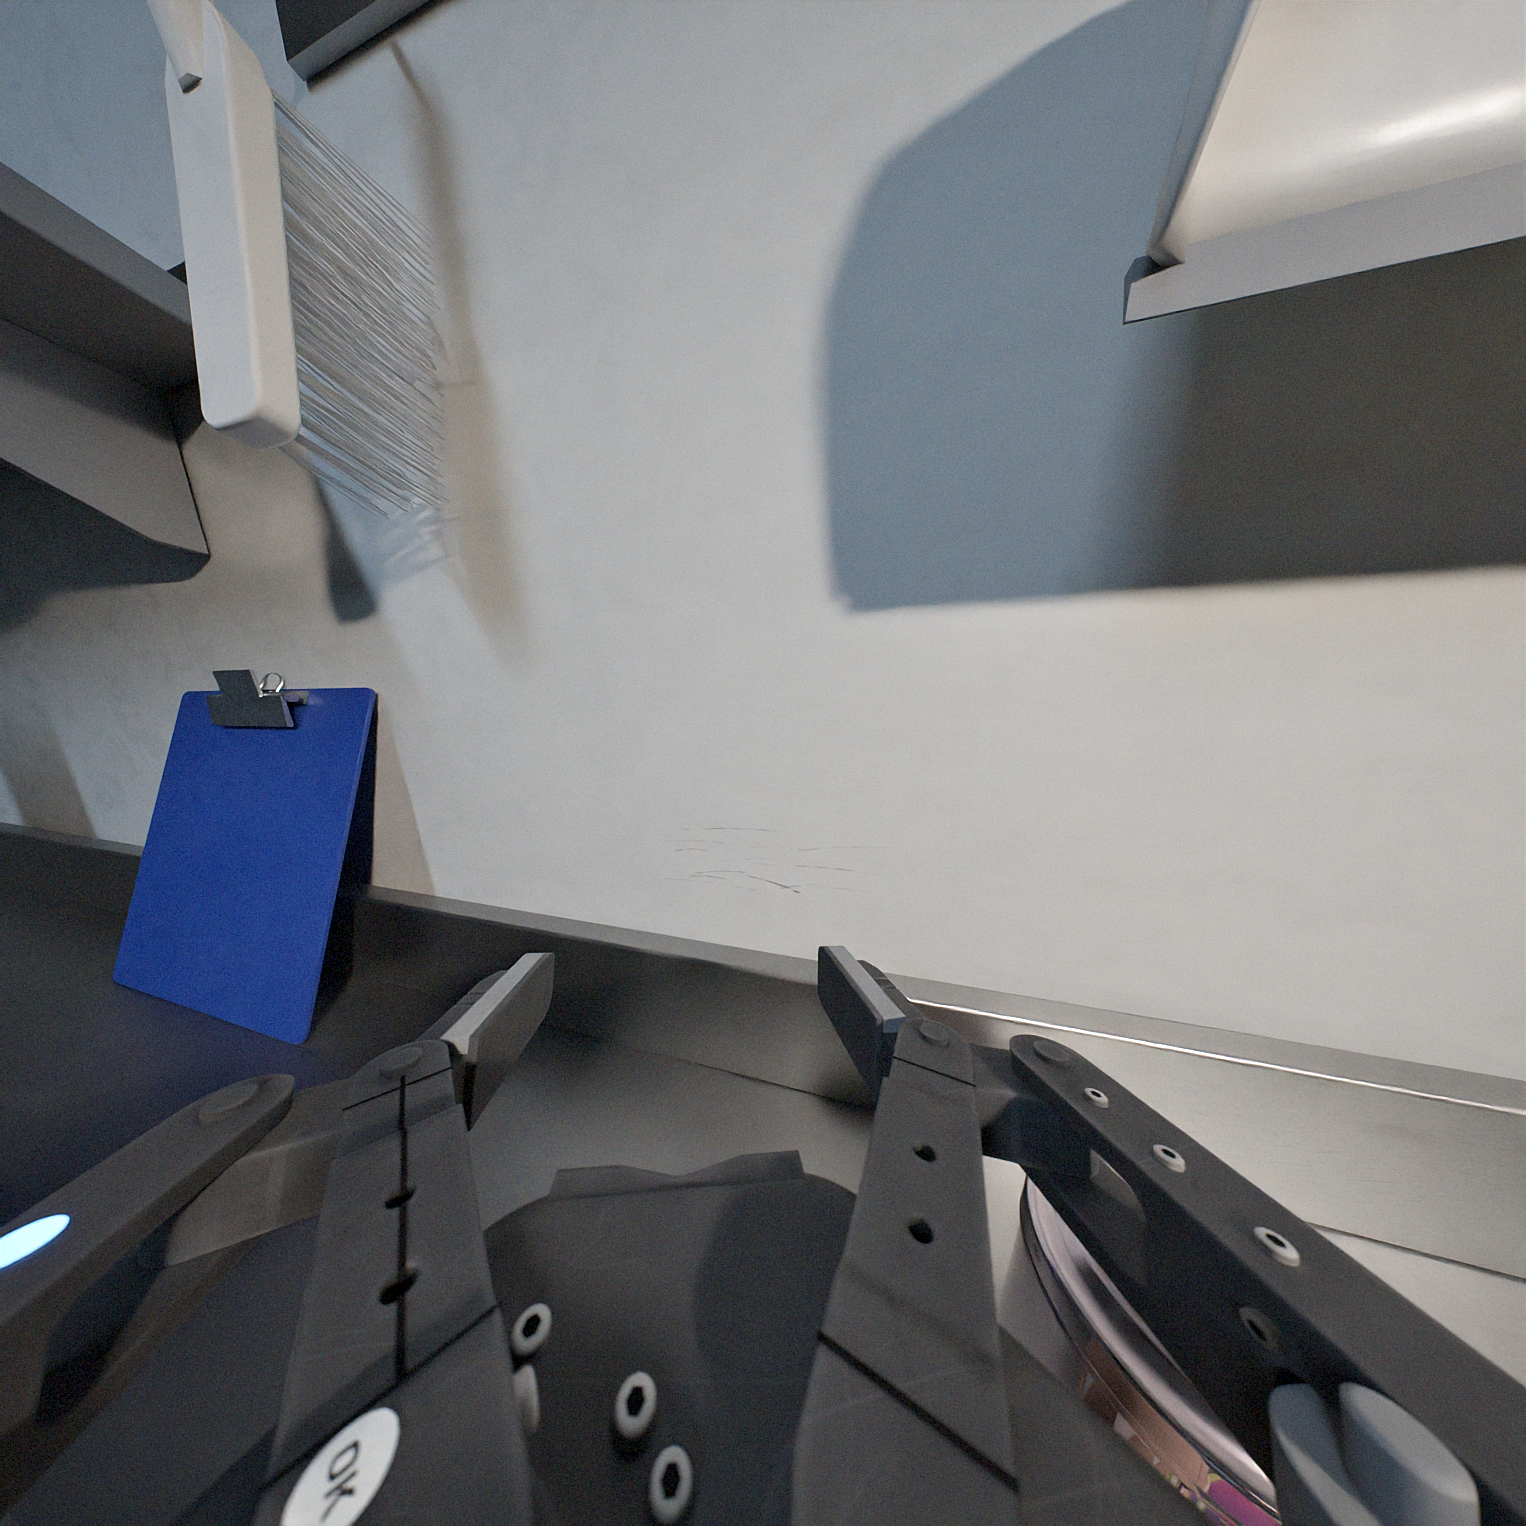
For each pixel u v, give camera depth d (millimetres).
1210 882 163
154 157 219
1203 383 132
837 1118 198
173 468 260
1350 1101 143
